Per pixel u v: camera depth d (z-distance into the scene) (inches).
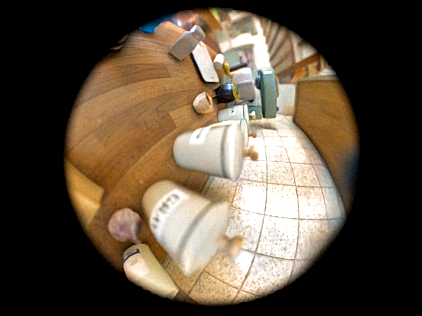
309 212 3.62
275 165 9.55
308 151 8.11
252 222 5.90
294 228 3.55
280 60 42.23
